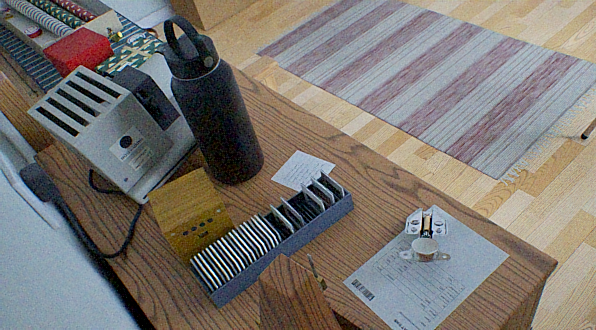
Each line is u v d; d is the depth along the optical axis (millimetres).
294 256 673
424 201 701
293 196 700
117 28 1904
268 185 773
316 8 2766
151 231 747
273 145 835
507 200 1658
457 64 2201
